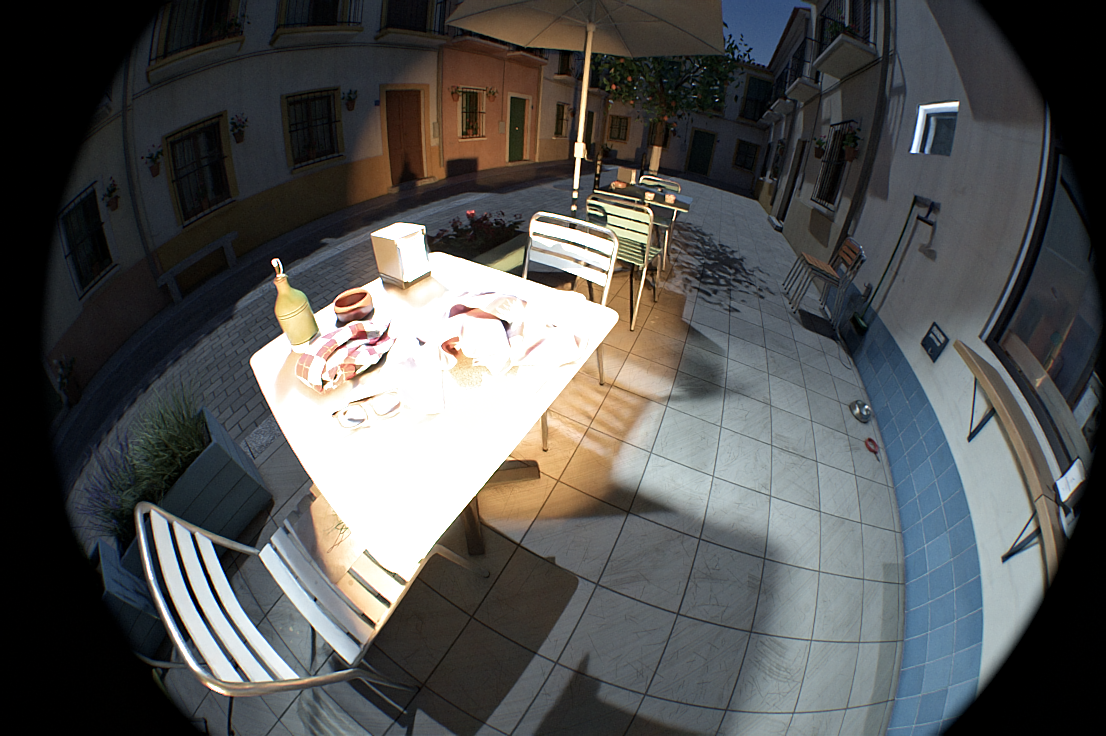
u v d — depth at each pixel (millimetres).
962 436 637
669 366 1745
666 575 868
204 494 490
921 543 640
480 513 1010
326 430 407
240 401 1145
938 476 720
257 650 147
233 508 612
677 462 1249
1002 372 438
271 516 767
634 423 1406
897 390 1301
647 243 1673
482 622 705
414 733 341
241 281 2271
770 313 2415
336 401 456
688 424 1418
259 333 1626
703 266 3060
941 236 962
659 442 1329
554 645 671
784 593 757
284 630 451
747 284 2847
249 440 988
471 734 388
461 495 370
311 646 456
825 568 800
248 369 1341
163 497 311
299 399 442
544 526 999
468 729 400
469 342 577
